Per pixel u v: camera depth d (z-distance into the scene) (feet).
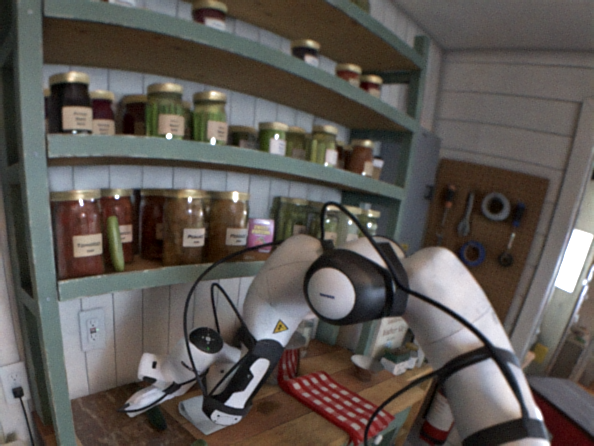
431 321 1.245
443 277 1.157
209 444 2.980
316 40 2.275
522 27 1.915
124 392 3.605
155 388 2.838
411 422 5.441
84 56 1.741
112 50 1.667
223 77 2.158
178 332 3.717
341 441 3.136
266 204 3.364
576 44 1.722
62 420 2.582
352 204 3.693
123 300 3.211
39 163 1.613
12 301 2.709
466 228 4.047
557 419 3.710
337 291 1.348
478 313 1.128
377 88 2.384
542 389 4.080
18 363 2.998
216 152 2.006
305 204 3.163
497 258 3.869
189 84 2.334
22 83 1.332
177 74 2.150
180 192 2.208
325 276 1.363
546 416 3.899
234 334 4.130
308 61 2.002
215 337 2.423
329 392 3.664
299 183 3.402
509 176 3.252
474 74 2.964
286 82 2.096
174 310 3.546
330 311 1.430
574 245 4.802
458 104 3.378
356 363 4.019
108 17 1.267
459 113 3.436
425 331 1.295
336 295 1.359
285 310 1.852
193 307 3.650
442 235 4.434
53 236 2.314
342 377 4.004
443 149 3.903
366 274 1.275
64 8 1.158
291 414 3.354
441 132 3.798
